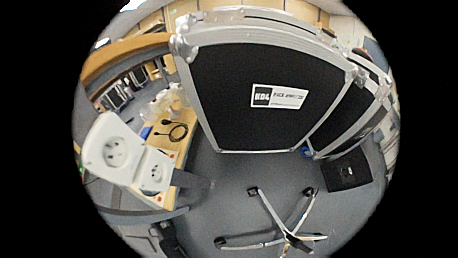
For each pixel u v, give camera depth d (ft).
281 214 1.159
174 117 1.975
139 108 3.860
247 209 1.313
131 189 0.818
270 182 1.663
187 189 1.551
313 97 0.670
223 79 0.618
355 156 0.773
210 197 1.480
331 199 1.048
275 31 0.326
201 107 0.835
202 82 0.632
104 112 4.817
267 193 1.509
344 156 1.028
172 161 0.493
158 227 0.574
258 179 1.731
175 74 7.690
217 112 0.893
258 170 1.868
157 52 0.648
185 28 0.411
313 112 0.820
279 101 0.752
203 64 0.519
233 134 1.207
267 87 0.654
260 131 1.136
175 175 0.670
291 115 0.884
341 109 0.875
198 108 0.844
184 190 1.527
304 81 0.566
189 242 0.701
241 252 0.626
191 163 1.977
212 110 0.872
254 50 0.444
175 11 3.298
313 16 2.960
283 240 0.576
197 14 0.338
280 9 3.578
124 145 0.209
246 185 1.658
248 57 0.484
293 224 0.804
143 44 0.369
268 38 0.369
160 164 0.424
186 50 0.418
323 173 1.532
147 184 0.259
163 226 0.678
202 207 1.319
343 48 0.337
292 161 1.932
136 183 0.214
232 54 0.471
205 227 1.022
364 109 0.455
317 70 0.466
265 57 0.473
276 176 1.738
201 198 1.450
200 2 3.166
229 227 1.055
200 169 1.890
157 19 3.333
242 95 0.729
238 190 1.592
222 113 0.902
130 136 0.222
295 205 1.232
